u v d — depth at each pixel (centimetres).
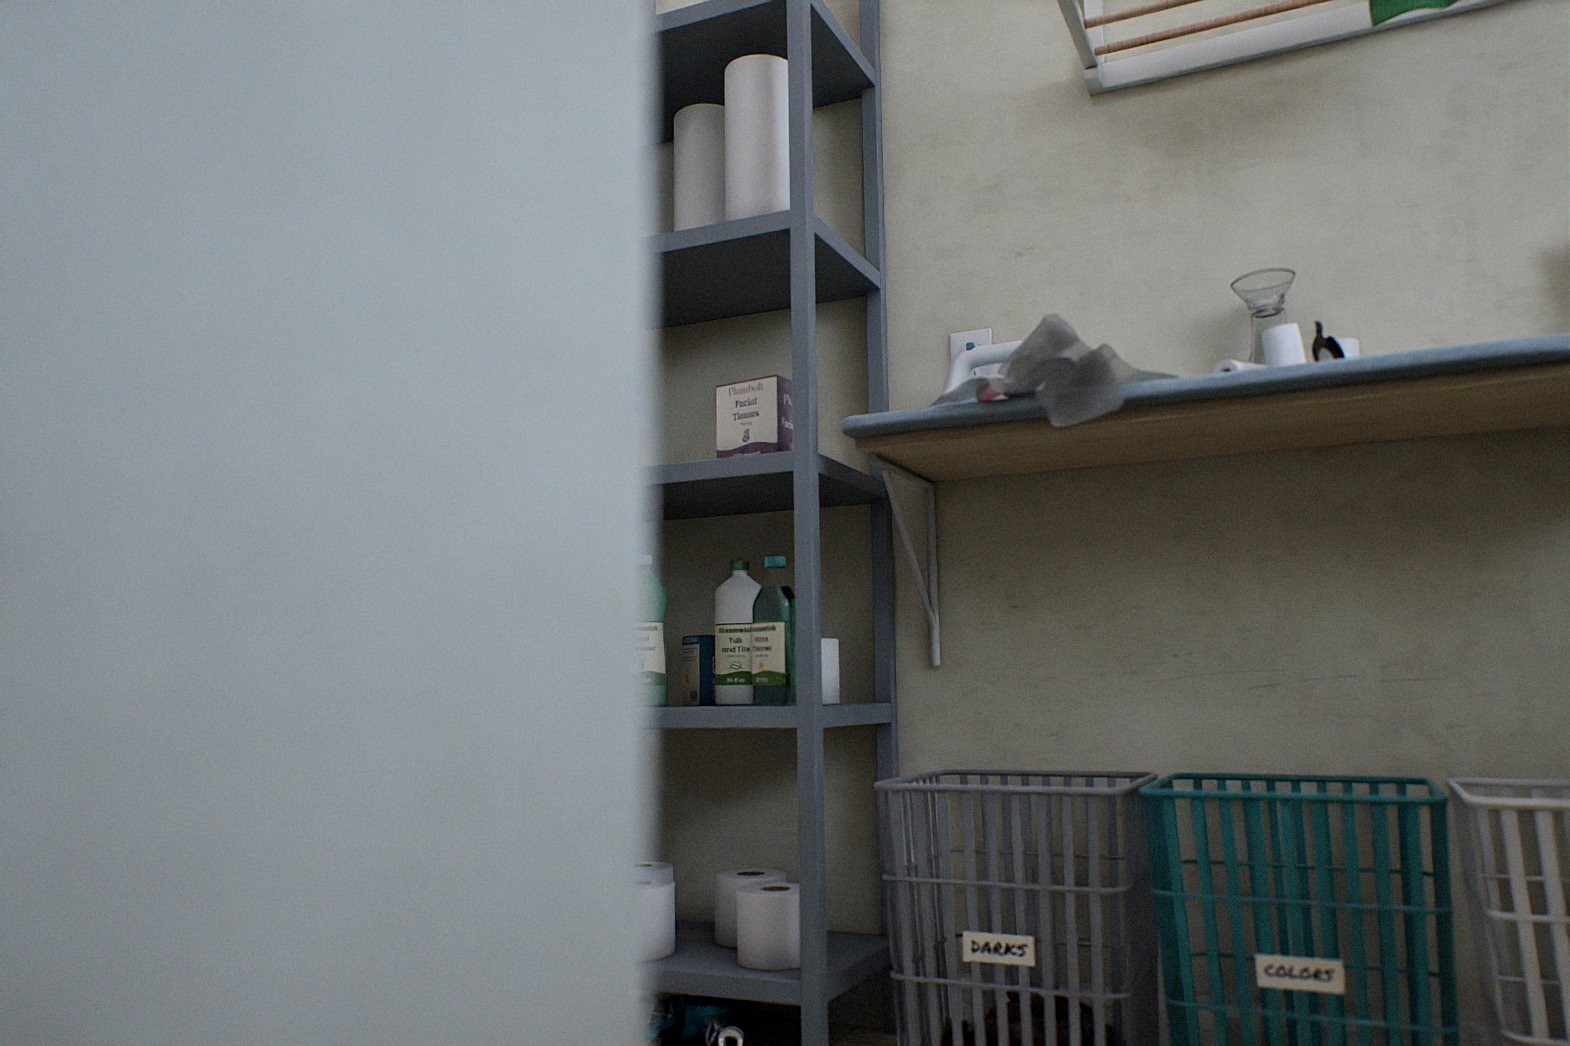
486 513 34.2
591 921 37.5
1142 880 158.8
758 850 202.7
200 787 25.2
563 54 39.6
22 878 21.8
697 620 213.1
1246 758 173.3
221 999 25.3
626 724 40.4
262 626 26.9
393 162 31.8
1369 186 176.3
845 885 195.6
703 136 200.7
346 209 30.2
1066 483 188.9
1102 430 160.2
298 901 27.3
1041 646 187.3
